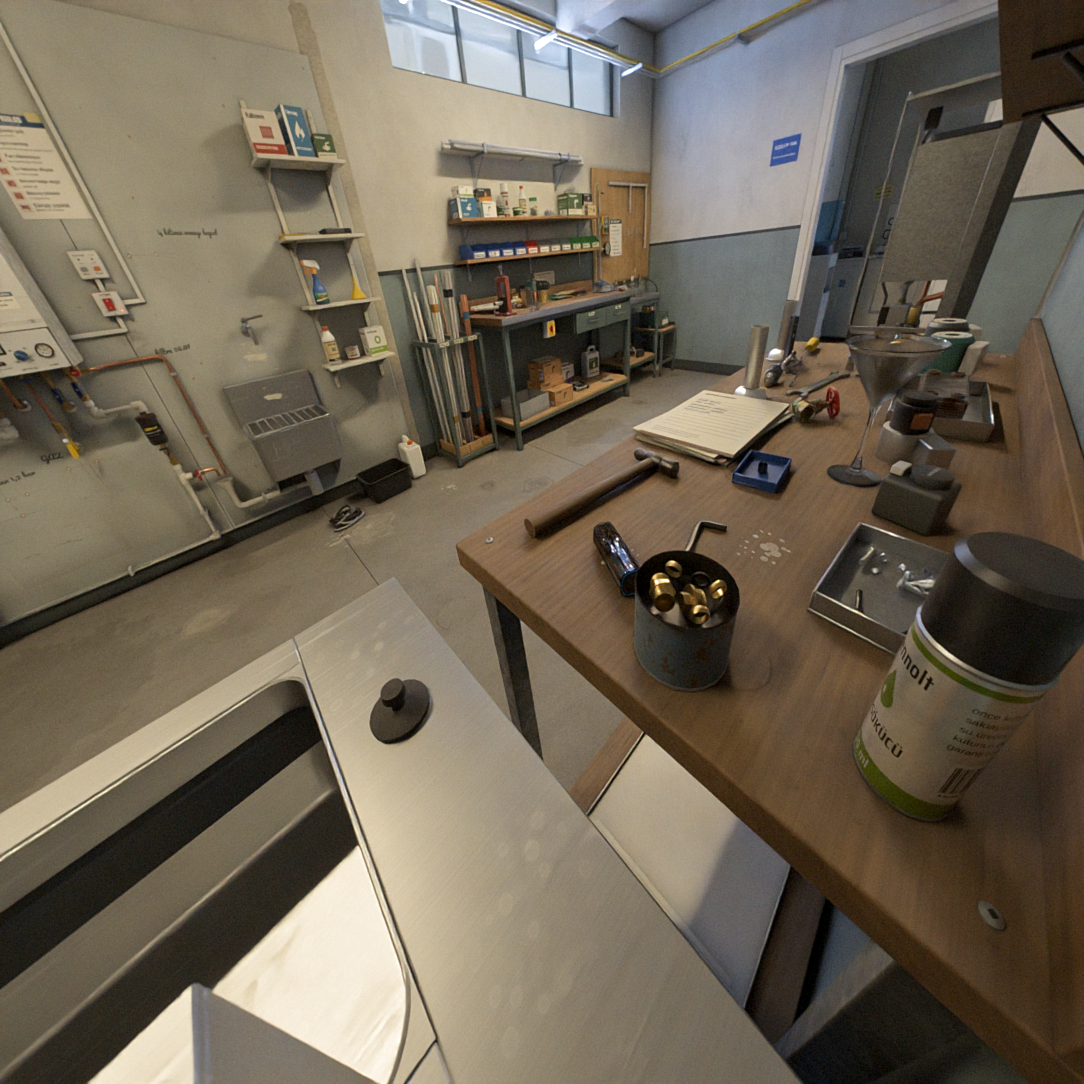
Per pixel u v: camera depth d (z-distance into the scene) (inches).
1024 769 10.66
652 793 37.21
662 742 13.18
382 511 101.61
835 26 112.50
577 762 46.60
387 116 93.54
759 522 20.99
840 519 20.53
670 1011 7.34
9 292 56.86
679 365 188.61
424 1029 7.46
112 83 64.57
